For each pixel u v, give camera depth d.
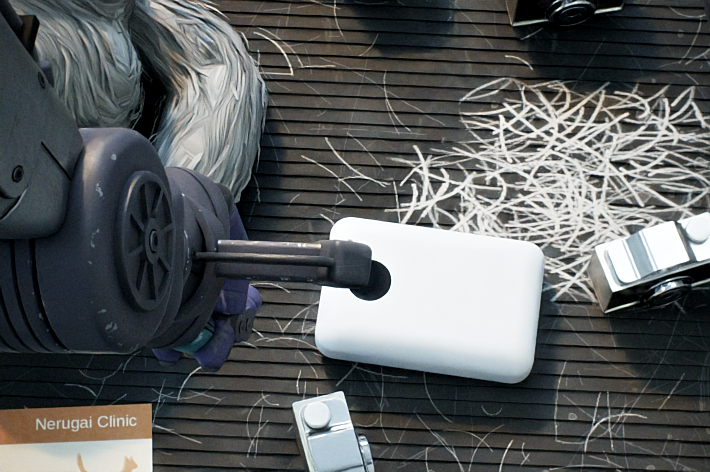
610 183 0.929
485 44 0.955
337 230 0.896
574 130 0.939
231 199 0.647
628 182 0.931
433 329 0.875
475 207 0.923
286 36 0.955
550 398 0.889
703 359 0.897
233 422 0.882
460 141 0.936
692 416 0.888
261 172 0.927
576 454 0.880
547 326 0.902
